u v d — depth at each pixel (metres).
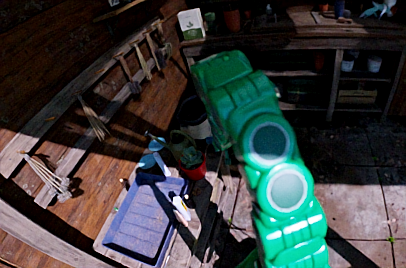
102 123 0.975
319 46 1.394
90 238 0.966
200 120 1.519
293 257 0.306
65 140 0.856
